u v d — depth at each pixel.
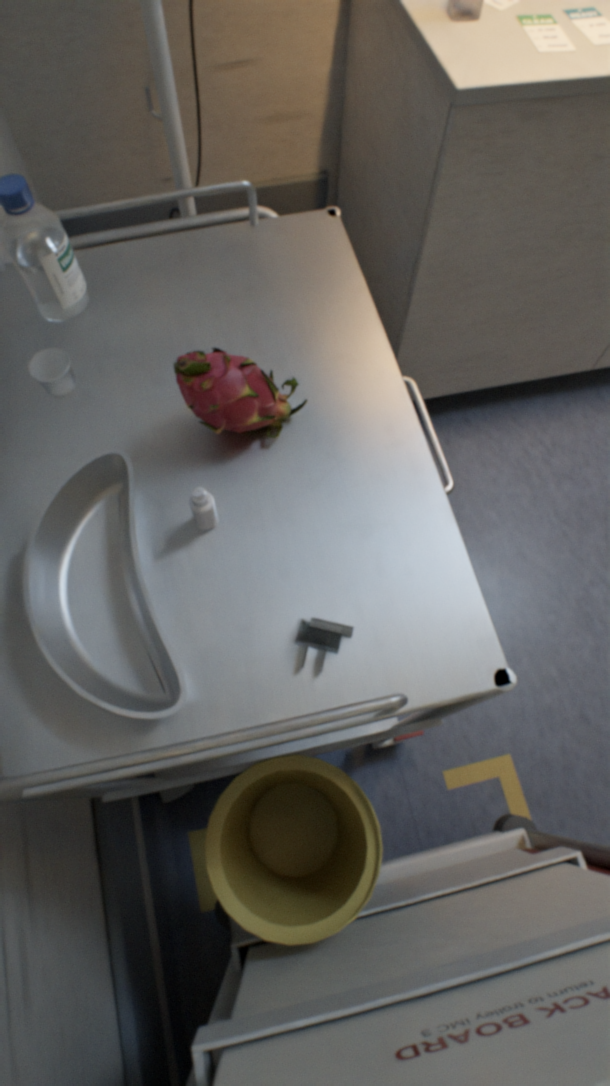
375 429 0.588
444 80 0.807
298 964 0.594
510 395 1.657
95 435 0.587
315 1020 0.429
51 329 0.643
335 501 0.557
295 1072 0.369
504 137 0.875
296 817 0.862
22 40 1.050
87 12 1.033
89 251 0.691
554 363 1.498
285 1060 0.389
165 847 1.207
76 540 0.540
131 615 0.512
